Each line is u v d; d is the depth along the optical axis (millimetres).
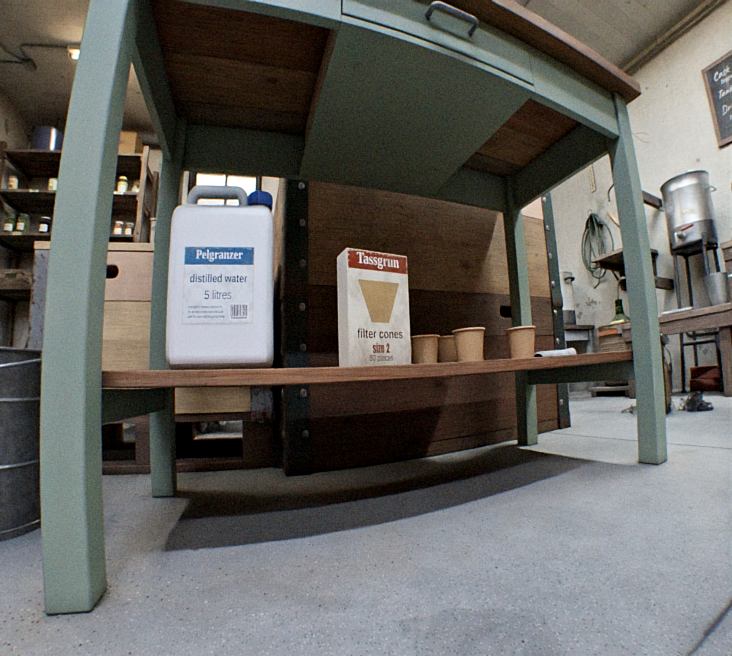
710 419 1102
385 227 1189
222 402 1058
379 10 561
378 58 614
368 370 540
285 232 1058
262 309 567
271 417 1103
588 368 947
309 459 1009
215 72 735
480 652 287
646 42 2463
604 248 3028
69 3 1863
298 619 351
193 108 829
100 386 389
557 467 858
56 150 2501
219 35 646
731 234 2013
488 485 793
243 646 303
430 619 344
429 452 1165
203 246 545
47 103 2578
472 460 1057
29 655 245
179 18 591
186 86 756
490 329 1308
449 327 1240
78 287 351
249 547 525
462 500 713
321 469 1028
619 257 2643
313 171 968
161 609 346
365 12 550
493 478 844
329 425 1051
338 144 861
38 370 512
